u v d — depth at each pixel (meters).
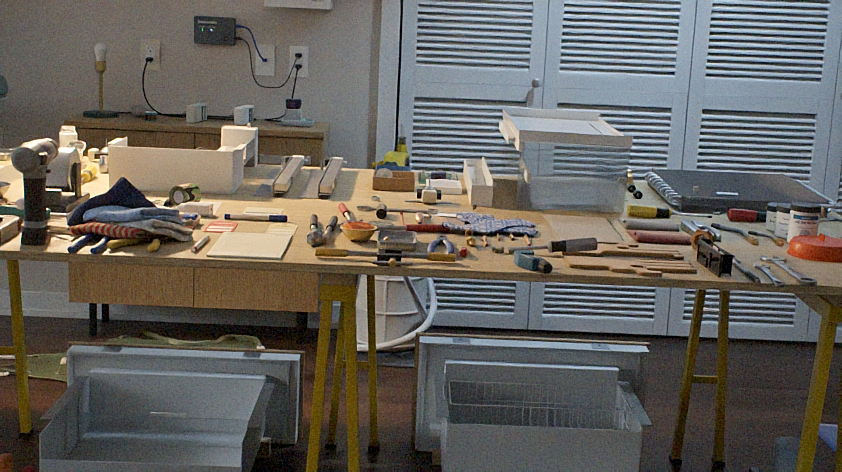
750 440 3.775
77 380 3.427
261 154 4.327
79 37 4.562
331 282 2.382
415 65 4.622
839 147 4.691
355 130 4.638
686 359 3.516
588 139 2.914
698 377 3.521
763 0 4.590
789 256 2.577
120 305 4.758
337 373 3.499
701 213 3.040
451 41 4.623
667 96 4.648
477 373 3.474
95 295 4.444
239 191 3.048
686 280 2.323
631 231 2.740
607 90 4.642
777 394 4.228
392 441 3.625
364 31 4.563
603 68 4.628
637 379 3.513
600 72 4.636
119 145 3.075
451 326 4.877
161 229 2.402
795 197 3.079
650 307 4.819
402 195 3.100
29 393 3.895
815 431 2.484
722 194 3.073
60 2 4.536
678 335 4.840
